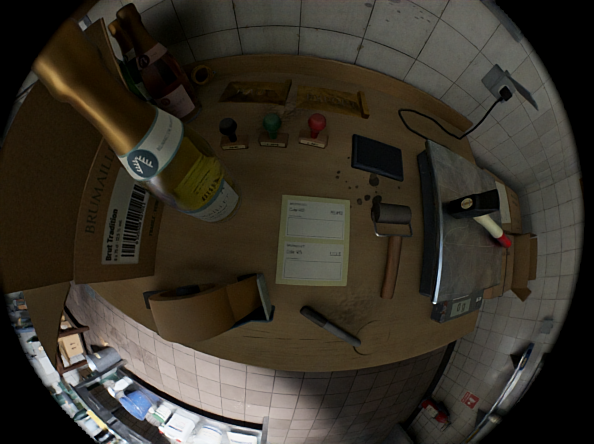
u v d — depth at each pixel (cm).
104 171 13.6
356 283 26.7
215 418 70.4
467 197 17.5
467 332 22.6
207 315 14.3
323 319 24.3
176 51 27.0
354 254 27.7
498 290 28.1
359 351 24.0
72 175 8.1
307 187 29.9
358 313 25.6
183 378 80.8
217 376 84.0
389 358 23.3
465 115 30.6
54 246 5.6
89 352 64.9
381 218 25.8
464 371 46.5
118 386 42.6
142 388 56.6
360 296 26.3
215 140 31.8
